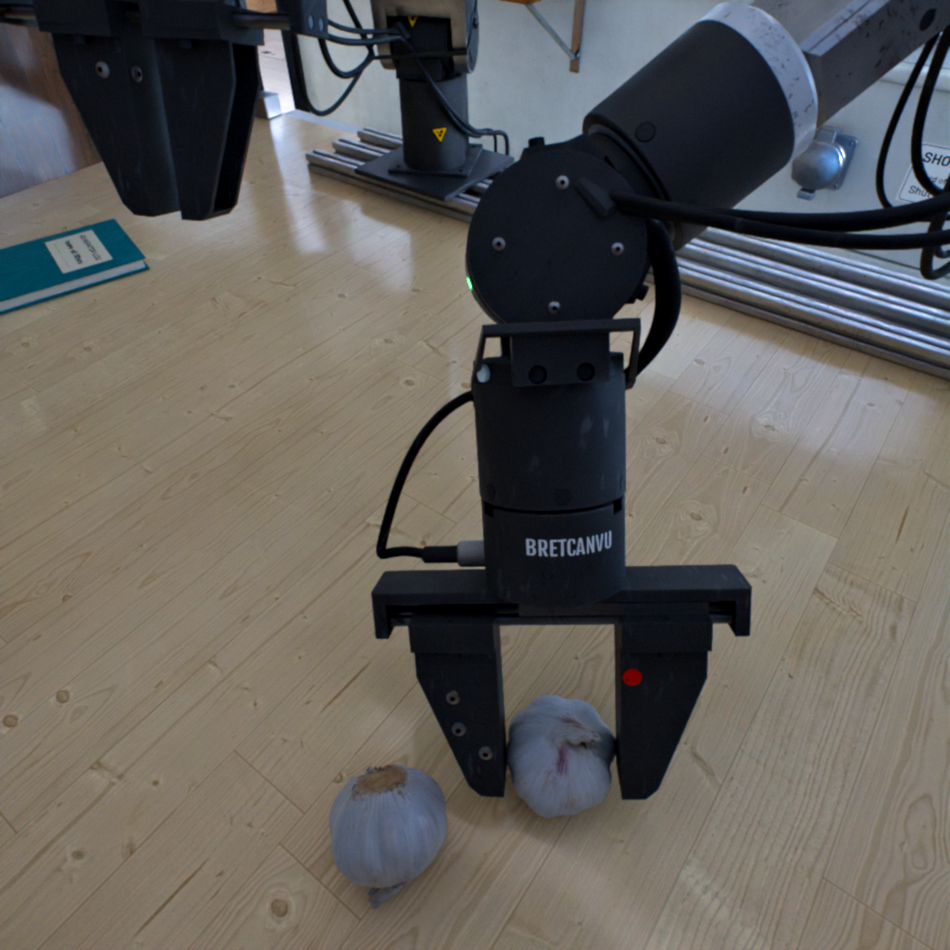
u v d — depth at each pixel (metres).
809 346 0.557
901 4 0.217
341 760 0.328
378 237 0.699
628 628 0.263
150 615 0.386
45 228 0.724
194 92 0.289
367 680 0.356
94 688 0.355
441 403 0.513
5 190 0.778
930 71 0.340
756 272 0.608
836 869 0.292
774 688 0.350
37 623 0.383
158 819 0.310
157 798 0.317
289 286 0.634
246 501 0.446
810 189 1.078
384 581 0.290
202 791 0.318
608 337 0.223
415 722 0.340
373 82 1.991
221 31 0.271
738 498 0.442
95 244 0.669
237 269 0.658
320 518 0.435
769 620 0.378
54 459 0.476
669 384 0.525
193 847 0.302
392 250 0.680
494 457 0.251
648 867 0.294
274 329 0.585
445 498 0.445
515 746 0.298
